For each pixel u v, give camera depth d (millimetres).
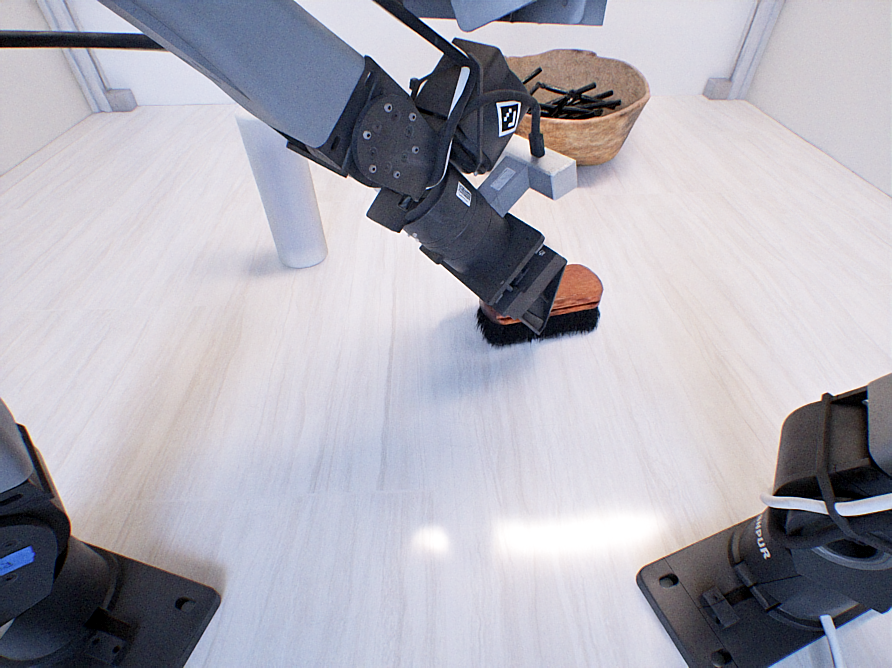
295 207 531
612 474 381
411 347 487
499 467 386
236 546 341
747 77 1005
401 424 417
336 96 234
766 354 477
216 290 557
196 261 601
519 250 387
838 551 233
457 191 338
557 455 394
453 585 321
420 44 971
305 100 224
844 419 244
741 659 281
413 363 470
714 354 477
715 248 616
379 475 381
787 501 233
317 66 220
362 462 390
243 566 331
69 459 393
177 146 868
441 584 322
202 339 497
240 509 361
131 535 347
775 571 284
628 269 583
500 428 414
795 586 276
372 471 384
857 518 208
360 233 647
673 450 397
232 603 314
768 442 402
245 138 481
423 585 321
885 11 712
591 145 699
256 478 380
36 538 229
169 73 989
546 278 400
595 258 601
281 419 422
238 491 372
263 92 210
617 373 459
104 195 731
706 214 679
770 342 489
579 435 408
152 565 332
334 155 253
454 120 283
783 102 924
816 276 571
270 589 320
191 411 429
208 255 610
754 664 279
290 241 558
